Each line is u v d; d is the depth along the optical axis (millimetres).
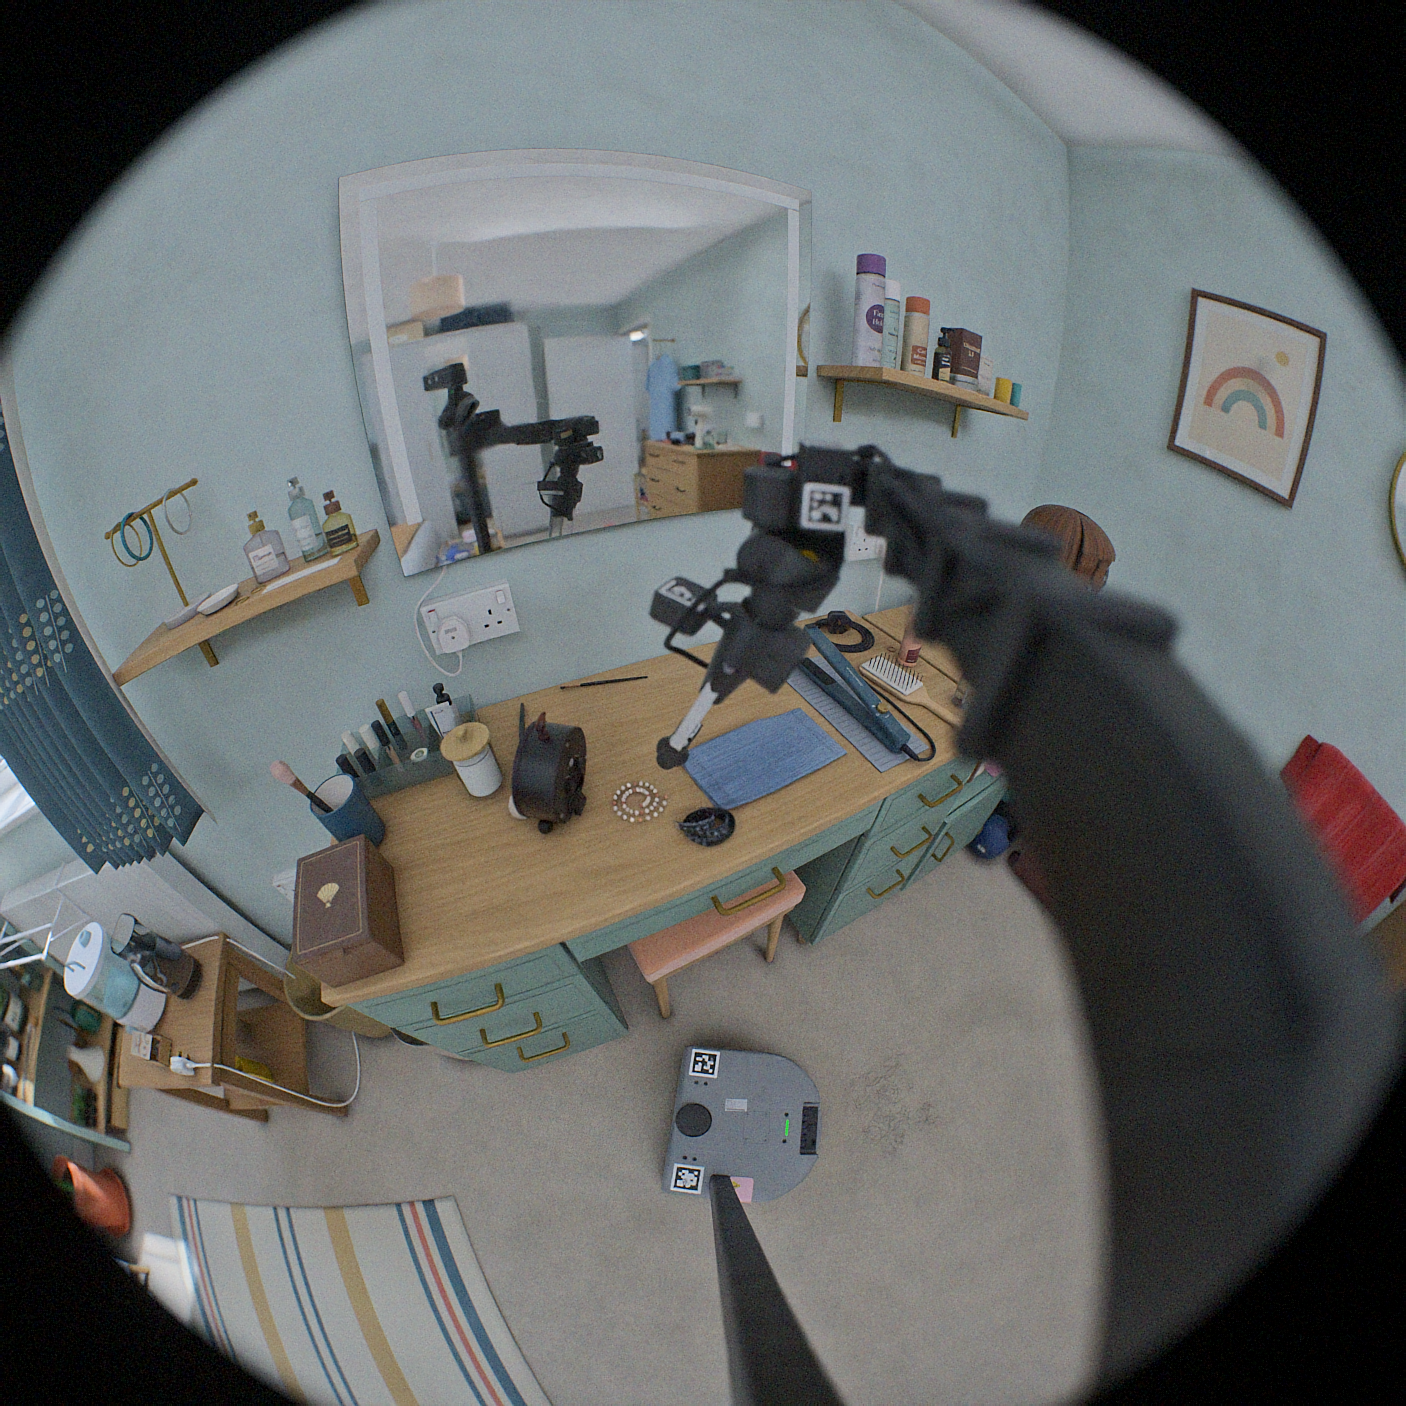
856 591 1038
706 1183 579
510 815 578
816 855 641
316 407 372
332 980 354
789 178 385
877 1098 794
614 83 204
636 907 485
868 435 779
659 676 824
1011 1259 373
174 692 437
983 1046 846
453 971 412
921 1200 569
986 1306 289
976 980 996
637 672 835
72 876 320
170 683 426
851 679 704
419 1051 856
